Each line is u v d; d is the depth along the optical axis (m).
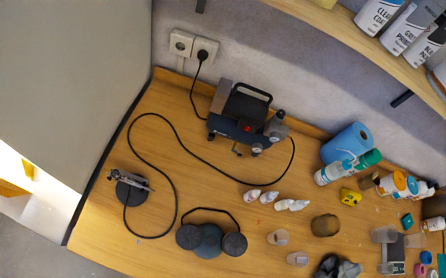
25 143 0.274
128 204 0.572
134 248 0.528
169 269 0.527
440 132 0.663
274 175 0.769
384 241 0.735
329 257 0.664
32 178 0.511
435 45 0.319
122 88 0.615
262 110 0.600
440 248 0.840
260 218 0.675
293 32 0.555
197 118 0.796
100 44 0.402
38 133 0.302
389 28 0.343
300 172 0.808
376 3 0.306
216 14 0.565
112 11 0.385
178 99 0.815
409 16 0.290
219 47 0.670
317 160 0.863
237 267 0.579
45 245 1.052
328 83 0.676
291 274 0.604
